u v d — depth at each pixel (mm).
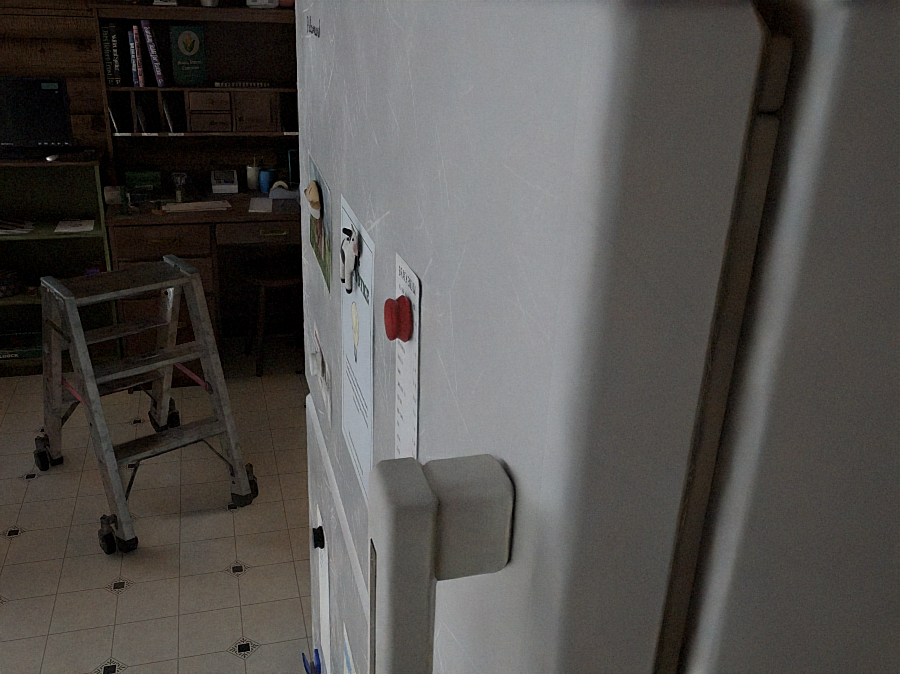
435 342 423
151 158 3756
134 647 2253
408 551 310
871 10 247
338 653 922
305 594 2472
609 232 253
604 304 261
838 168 264
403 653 329
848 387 301
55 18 3447
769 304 284
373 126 536
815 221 269
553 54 259
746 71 242
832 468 314
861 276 283
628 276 258
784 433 301
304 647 2279
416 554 312
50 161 3371
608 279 258
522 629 325
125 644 2261
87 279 2653
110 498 2579
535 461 299
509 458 326
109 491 2570
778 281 281
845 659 361
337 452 814
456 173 368
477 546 321
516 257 303
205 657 2231
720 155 251
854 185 268
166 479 2993
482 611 375
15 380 3643
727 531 319
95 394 2515
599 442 280
